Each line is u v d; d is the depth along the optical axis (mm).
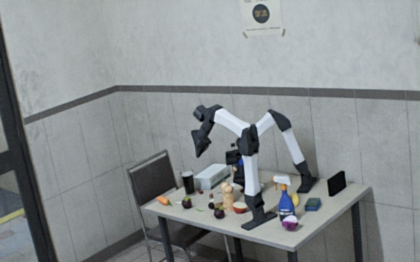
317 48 2996
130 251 4585
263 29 3221
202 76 3706
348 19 2804
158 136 4240
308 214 2808
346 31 2834
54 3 3999
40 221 4097
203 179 3382
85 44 4216
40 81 3972
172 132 4105
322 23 2925
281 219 2771
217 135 3769
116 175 4508
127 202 4604
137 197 3692
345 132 3025
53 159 4093
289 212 2739
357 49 2819
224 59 3518
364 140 2950
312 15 2955
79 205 4279
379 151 2901
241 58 3413
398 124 2773
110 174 4466
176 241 3502
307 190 3068
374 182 2979
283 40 3145
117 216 4541
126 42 4188
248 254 3897
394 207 2929
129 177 3660
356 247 3067
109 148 4443
